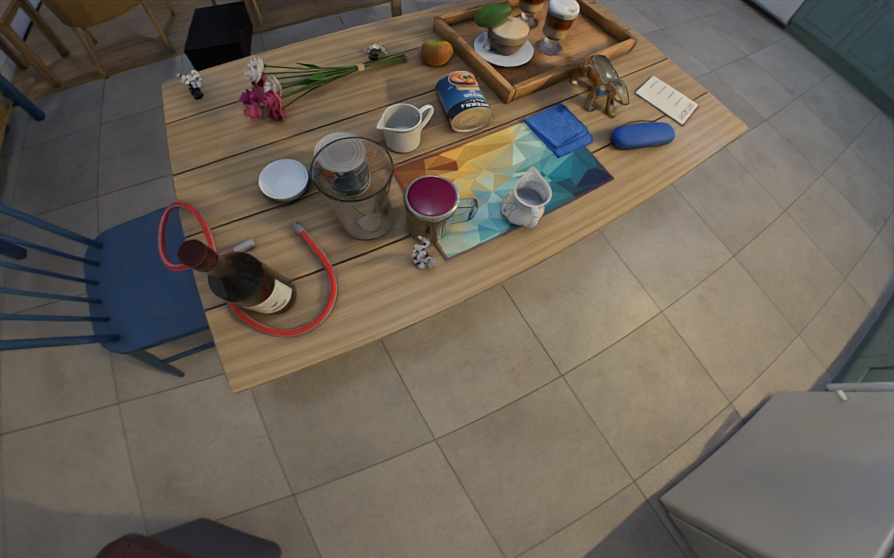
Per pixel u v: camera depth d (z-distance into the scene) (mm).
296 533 711
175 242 885
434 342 1148
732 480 694
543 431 959
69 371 906
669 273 1337
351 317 571
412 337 1155
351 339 546
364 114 855
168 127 787
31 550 550
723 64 2225
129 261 830
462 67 973
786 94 2091
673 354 1124
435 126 846
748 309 1227
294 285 597
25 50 1486
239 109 837
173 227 911
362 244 659
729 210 1532
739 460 757
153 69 1867
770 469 656
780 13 2509
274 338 533
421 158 786
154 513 685
